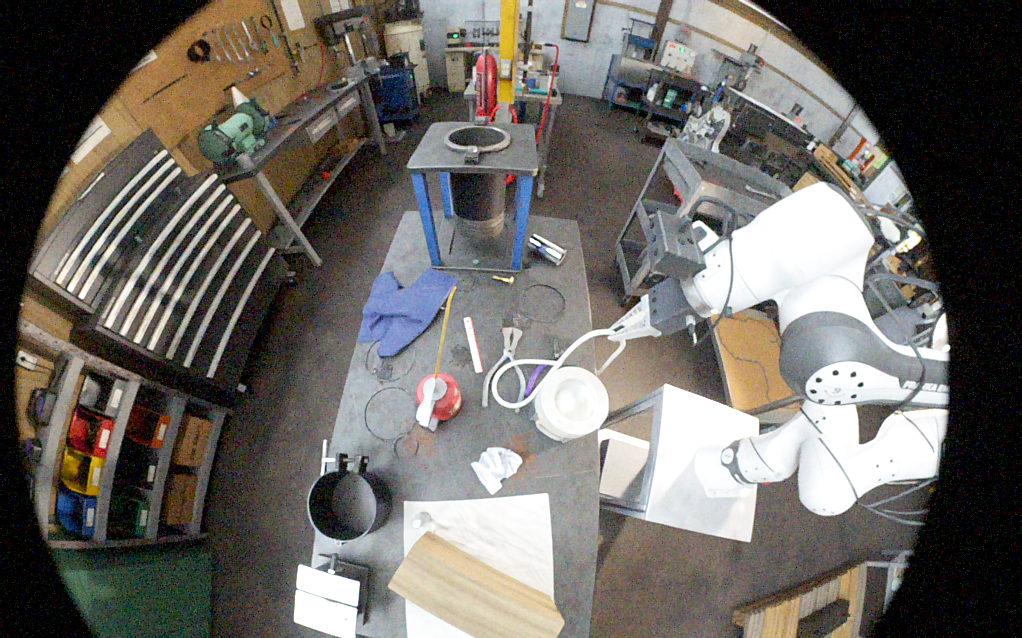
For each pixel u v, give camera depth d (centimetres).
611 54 273.0
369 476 47.2
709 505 56.2
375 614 41.5
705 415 65.2
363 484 51.1
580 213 205.6
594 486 50.5
